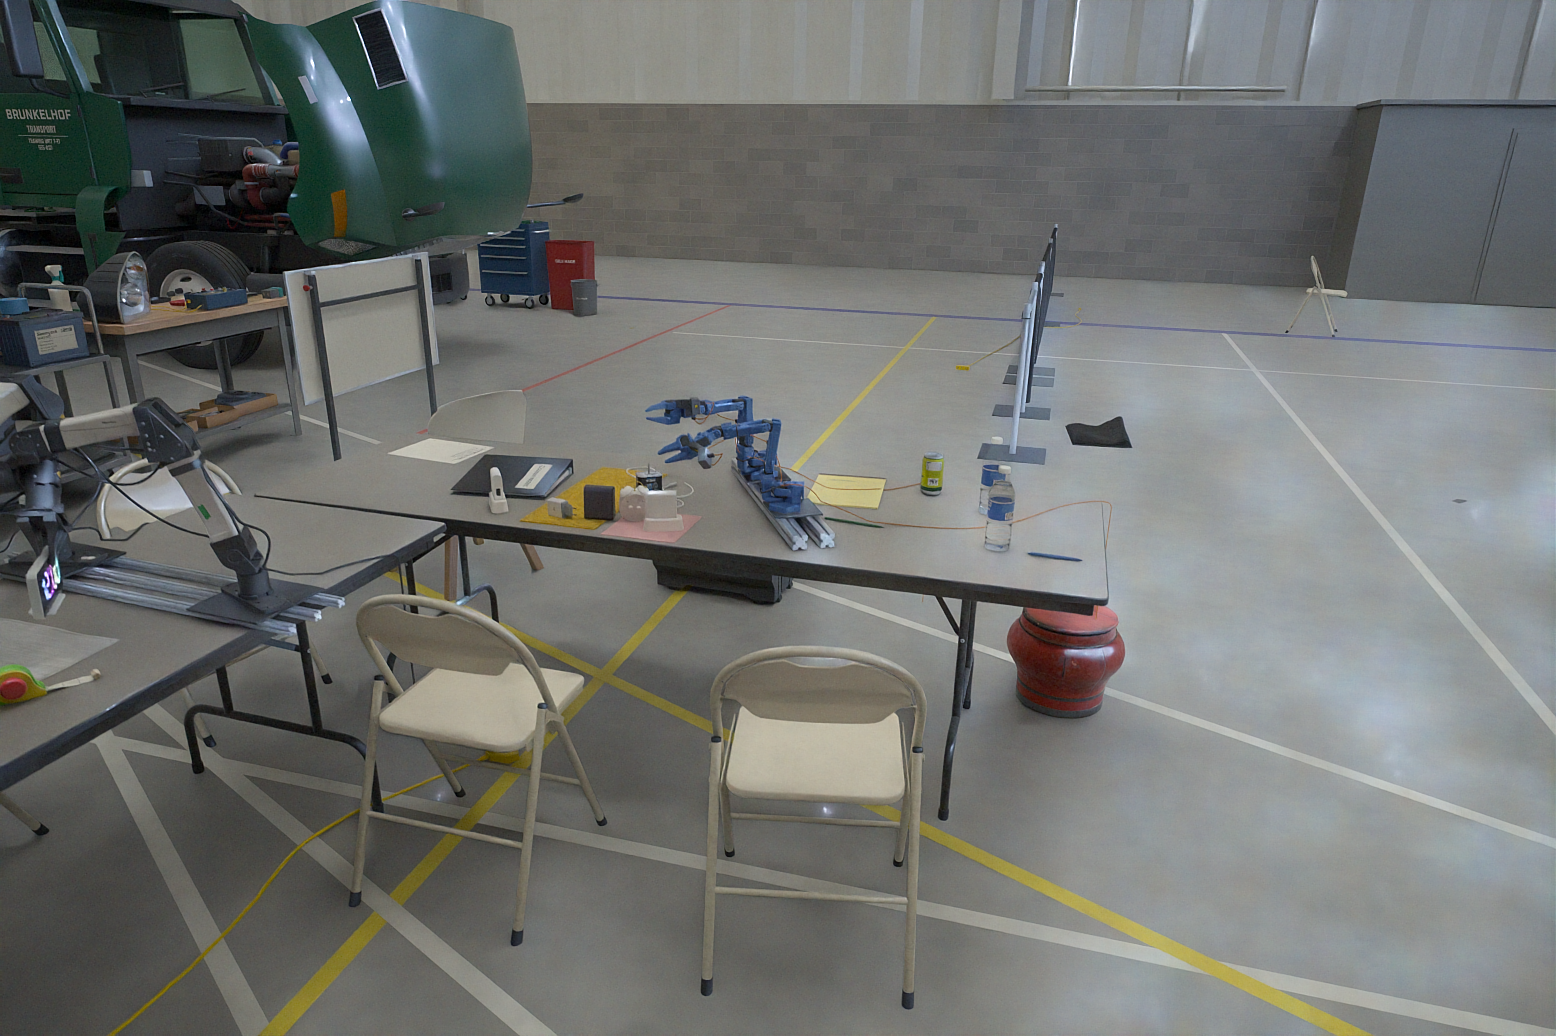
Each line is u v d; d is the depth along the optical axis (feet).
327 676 11.135
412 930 7.633
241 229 28.504
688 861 8.433
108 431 6.600
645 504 9.092
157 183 27.370
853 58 51.373
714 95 53.979
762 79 53.040
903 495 10.019
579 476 10.436
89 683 6.264
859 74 51.624
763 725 7.748
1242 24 46.390
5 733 5.718
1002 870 8.387
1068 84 49.072
